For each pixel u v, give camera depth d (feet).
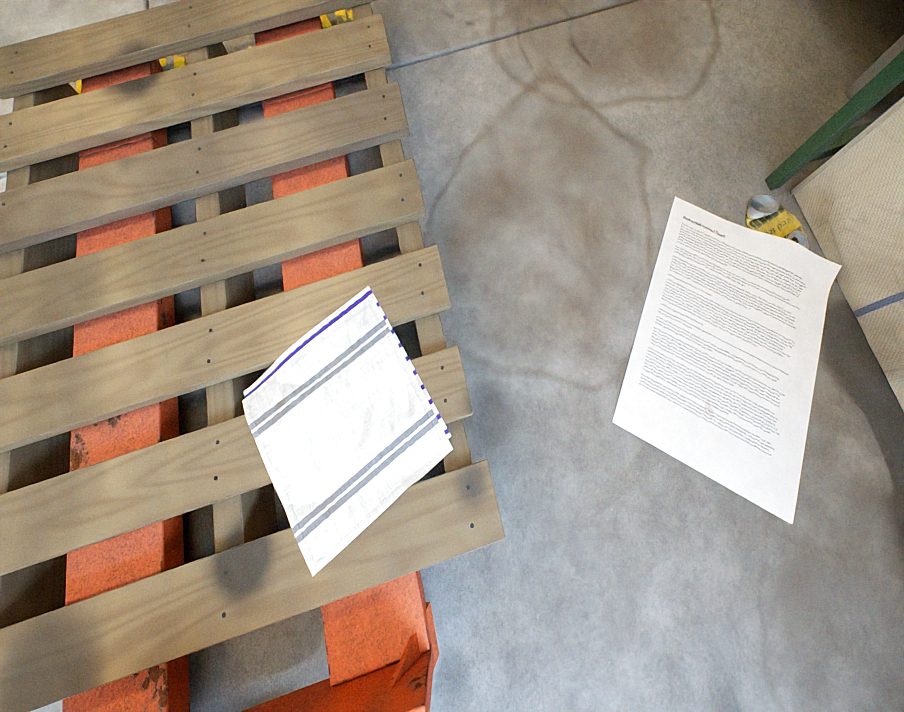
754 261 2.266
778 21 2.740
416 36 2.768
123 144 2.242
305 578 1.534
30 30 2.853
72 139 2.090
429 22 2.799
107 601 1.527
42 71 2.213
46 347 2.020
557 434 2.058
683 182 2.427
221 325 1.807
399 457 1.660
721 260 2.280
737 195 2.397
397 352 1.758
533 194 2.426
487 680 1.787
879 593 1.845
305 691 1.614
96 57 2.232
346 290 1.839
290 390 1.726
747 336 2.157
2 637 1.502
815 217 2.285
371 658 1.577
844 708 1.735
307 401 1.701
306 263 2.026
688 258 2.288
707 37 2.715
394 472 1.648
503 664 1.802
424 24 2.795
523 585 1.882
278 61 2.199
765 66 2.642
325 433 1.666
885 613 1.824
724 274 2.258
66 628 1.506
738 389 2.084
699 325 2.184
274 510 1.967
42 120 2.126
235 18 2.287
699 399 2.078
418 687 1.330
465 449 1.710
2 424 1.710
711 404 2.070
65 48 2.253
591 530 1.938
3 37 2.841
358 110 2.102
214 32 2.273
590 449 2.035
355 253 2.035
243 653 1.833
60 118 2.127
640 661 1.795
